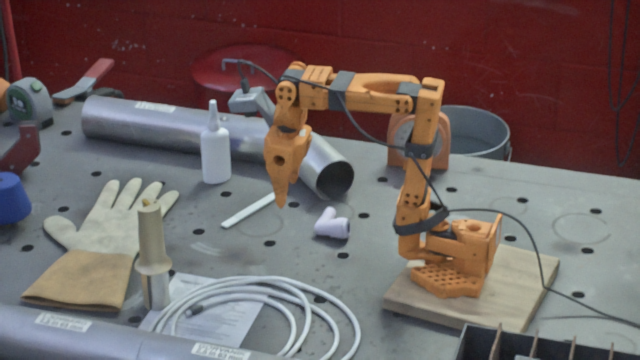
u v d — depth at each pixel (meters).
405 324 1.417
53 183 1.704
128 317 1.433
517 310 1.408
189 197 1.668
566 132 3.252
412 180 1.383
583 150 3.263
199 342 1.253
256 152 1.722
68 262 1.507
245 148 1.724
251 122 1.730
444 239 1.434
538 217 1.617
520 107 3.255
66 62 3.631
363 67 3.338
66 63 3.632
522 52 3.174
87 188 1.691
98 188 1.691
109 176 1.720
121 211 1.618
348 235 1.565
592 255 1.538
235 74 3.119
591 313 1.432
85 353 1.258
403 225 1.427
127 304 1.455
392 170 1.728
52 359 1.270
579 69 3.150
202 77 3.129
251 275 1.505
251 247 1.560
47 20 3.575
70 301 1.446
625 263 1.522
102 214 1.610
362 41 3.299
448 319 1.405
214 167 1.685
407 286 1.451
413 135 1.366
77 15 3.535
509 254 1.508
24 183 1.705
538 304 1.437
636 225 1.598
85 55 3.597
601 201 1.651
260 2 3.333
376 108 1.358
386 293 1.439
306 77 1.373
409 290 1.444
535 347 1.281
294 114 1.392
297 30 3.342
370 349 1.377
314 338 1.395
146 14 3.462
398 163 1.735
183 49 3.484
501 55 3.196
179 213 1.633
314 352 1.373
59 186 1.697
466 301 1.424
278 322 1.422
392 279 1.496
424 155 1.362
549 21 3.109
